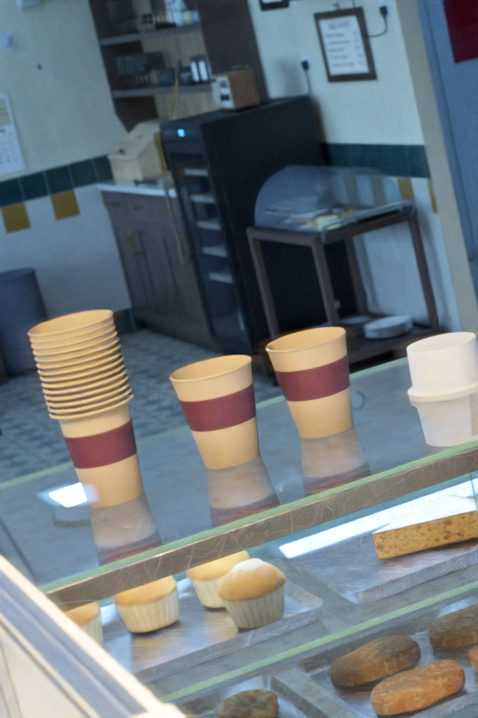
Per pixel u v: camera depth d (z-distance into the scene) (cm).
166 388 932.6
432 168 787.4
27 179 1059.7
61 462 827.6
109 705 83.4
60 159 1066.4
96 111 1070.7
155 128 1037.8
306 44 862.3
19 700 117.6
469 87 1173.1
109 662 88.5
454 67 1085.5
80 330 165.9
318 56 854.3
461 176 1098.6
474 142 1181.6
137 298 1079.8
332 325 790.9
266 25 898.5
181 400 175.2
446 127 1090.0
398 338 815.7
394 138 808.4
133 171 1036.3
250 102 866.2
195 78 959.8
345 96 841.1
